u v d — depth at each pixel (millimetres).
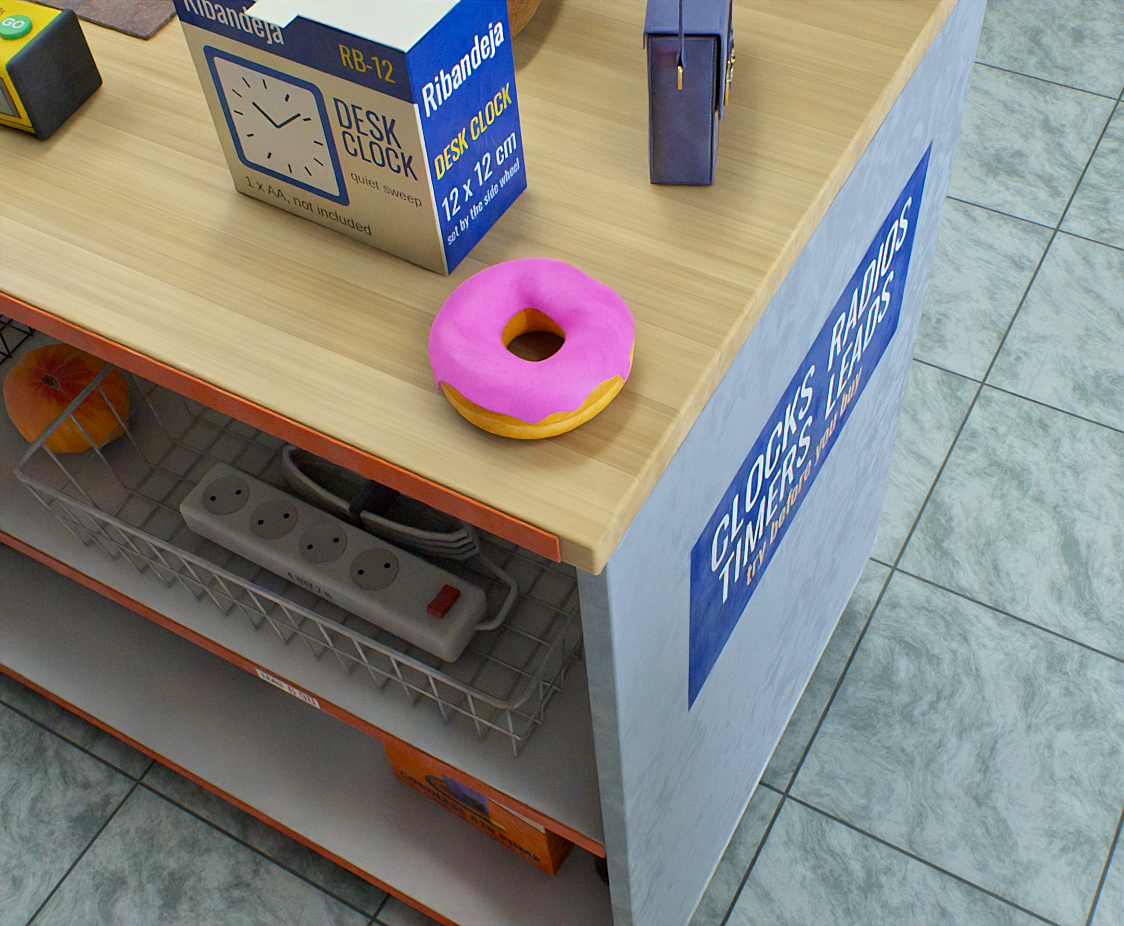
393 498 1113
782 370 815
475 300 661
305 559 1047
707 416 701
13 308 747
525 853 1310
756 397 781
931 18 838
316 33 636
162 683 1473
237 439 1181
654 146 734
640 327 694
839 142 772
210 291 730
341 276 730
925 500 1727
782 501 958
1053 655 1582
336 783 1388
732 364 709
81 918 1462
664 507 690
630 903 1003
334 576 1037
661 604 756
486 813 1289
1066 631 1600
